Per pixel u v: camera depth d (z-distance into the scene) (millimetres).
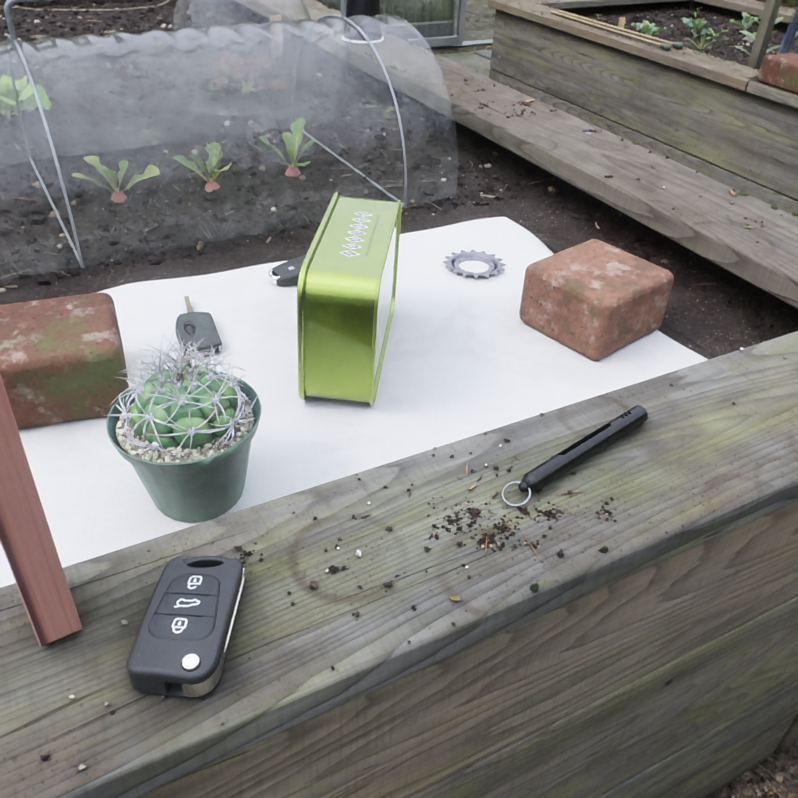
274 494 564
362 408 652
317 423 633
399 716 475
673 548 465
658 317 752
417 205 1018
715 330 779
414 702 474
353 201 704
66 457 589
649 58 2272
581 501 472
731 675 742
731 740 865
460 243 918
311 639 386
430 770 538
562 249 924
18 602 397
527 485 468
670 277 732
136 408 498
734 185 2150
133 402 540
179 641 359
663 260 894
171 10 1989
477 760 567
